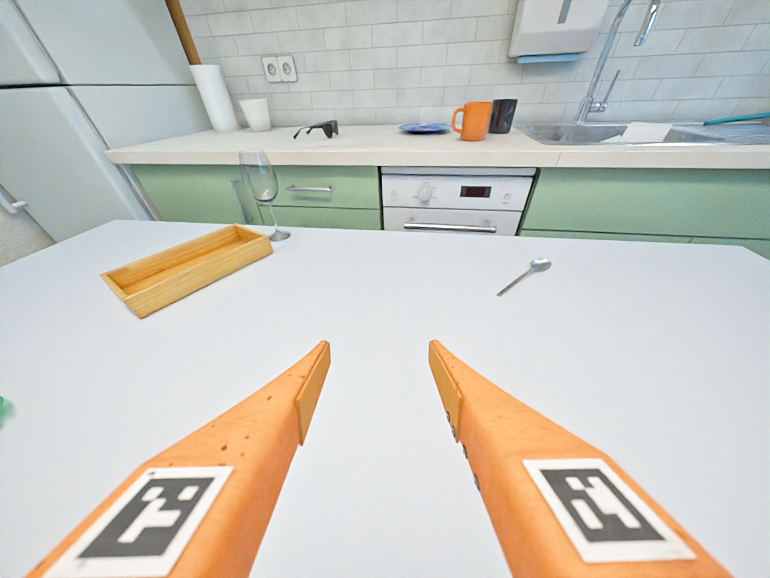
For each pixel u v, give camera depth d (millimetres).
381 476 285
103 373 402
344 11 975
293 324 474
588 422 323
